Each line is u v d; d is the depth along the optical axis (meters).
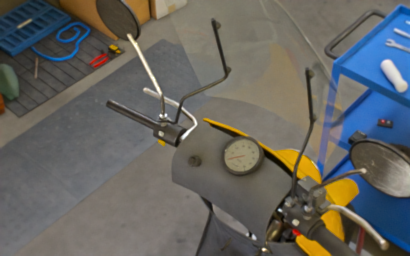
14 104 3.160
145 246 2.591
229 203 1.354
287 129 3.028
